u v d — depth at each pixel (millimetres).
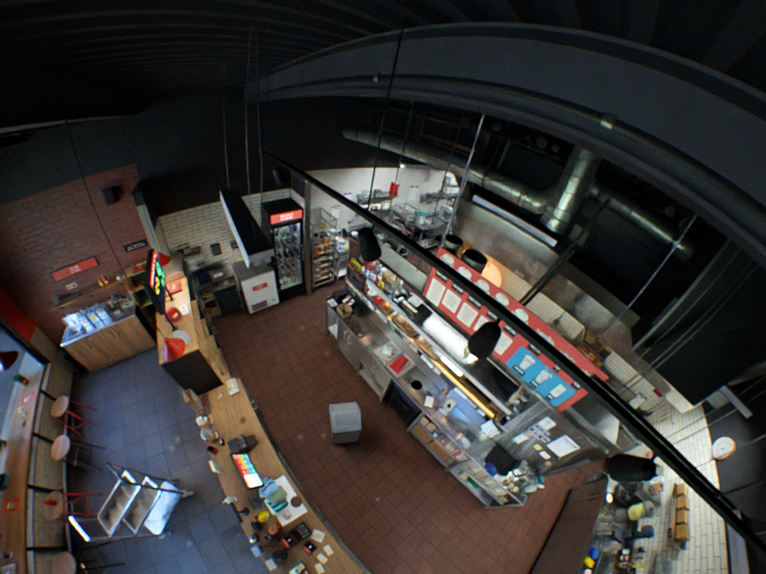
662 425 2081
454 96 546
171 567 959
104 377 2183
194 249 3118
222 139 2538
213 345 2775
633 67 237
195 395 1904
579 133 366
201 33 469
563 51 329
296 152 3498
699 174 226
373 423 3141
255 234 1226
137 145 1724
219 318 3872
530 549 1795
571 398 1517
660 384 1865
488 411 2304
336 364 3791
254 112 2600
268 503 1435
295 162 3608
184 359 1698
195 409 1847
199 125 2184
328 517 2019
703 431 1284
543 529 2003
